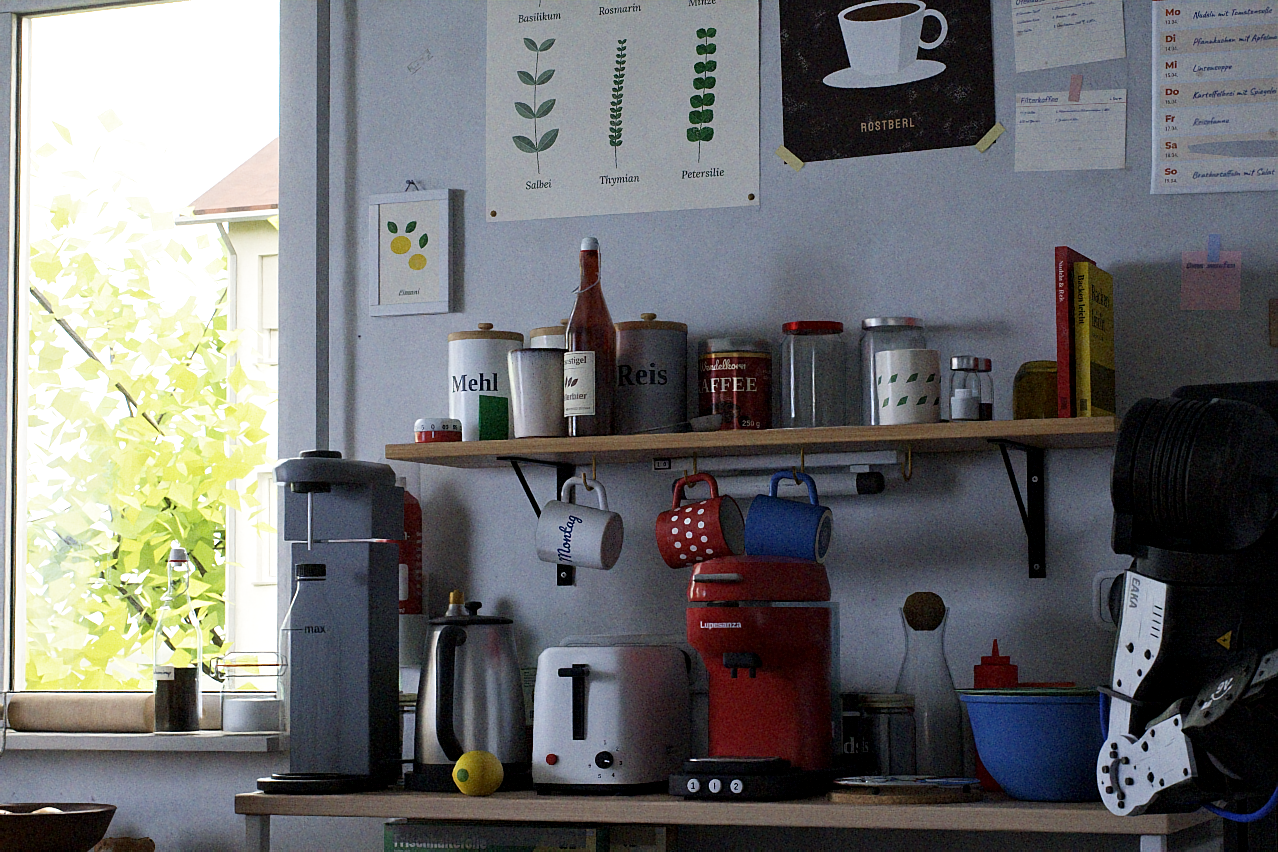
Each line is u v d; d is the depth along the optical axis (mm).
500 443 3546
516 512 3796
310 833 3887
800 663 3278
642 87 3764
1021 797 3142
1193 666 1877
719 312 3697
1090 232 3503
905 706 3321
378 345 3901
